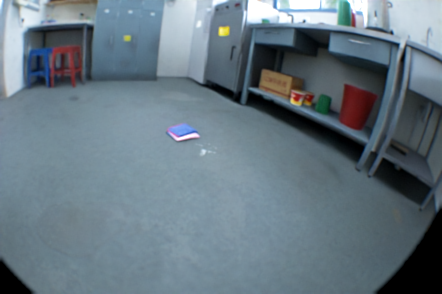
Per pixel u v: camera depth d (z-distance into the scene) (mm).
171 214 402
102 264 179
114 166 550
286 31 1080
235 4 1461
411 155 341
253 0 1364
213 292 169
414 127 401
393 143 472
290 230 345
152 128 911
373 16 550
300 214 403
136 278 176
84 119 841
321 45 1209
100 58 1688
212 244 315
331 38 765
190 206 445
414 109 436
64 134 639
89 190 397
